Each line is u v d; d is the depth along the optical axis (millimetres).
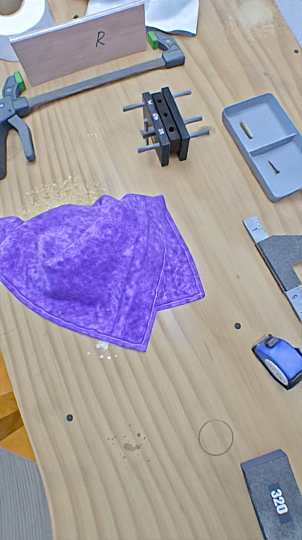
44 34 481
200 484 401
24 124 516
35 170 520
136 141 535
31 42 484
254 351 439
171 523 390
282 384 414
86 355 445
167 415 425
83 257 422
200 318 458
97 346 447
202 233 492
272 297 466
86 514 392
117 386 434
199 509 394
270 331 453
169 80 569
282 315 459
